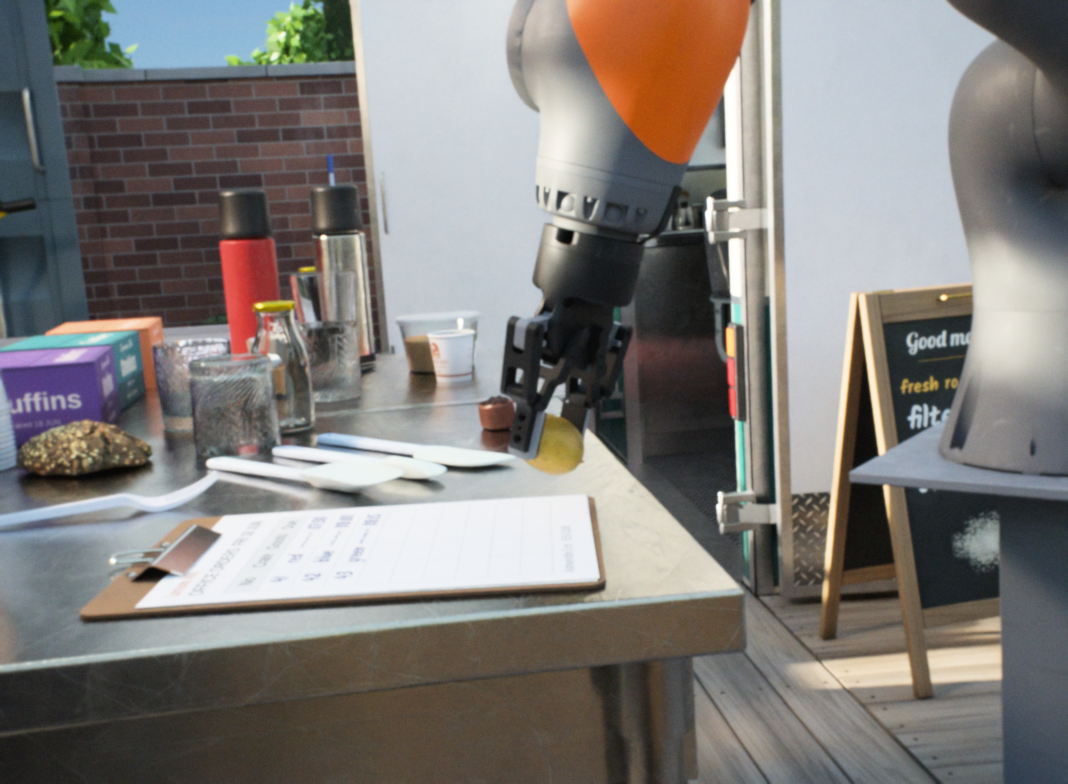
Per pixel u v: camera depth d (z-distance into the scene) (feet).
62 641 2.425
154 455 4.208
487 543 2.845
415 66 15.555
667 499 14.690
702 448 17.180
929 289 9.030
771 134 10.121
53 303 12.779
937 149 10.223
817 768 7.896
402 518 3.115
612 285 2.947
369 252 22.290
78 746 2.640
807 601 10.936
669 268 16.566
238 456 4.103
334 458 3.848
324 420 4.686
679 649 2.473
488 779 2.767
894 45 10.066
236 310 6.061
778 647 9.915
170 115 21.510
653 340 16.698
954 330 9.083
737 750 8.187
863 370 9.239
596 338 3.069
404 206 15.834
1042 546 4.403
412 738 2.730
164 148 21.583
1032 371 4.178
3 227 12.639
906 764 7.898
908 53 10.083
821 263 10.323
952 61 10.114
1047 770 4.539
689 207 16.793
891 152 10.205
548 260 2.964
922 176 10.253
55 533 3.253
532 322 2.885
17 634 2.486
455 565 2.691
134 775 2.665
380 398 5.129
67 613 2.593
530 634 2.429
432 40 15.512
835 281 10.355
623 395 16.610
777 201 10.213
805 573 10.761
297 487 3.598
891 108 10.147
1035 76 4.059
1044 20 3.781
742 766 7.966
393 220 15.858
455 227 15.904
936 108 10.168
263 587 2.625
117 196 21.615
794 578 10.764
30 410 4.539
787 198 10.217
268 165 21.837
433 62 15.556
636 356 16.415
